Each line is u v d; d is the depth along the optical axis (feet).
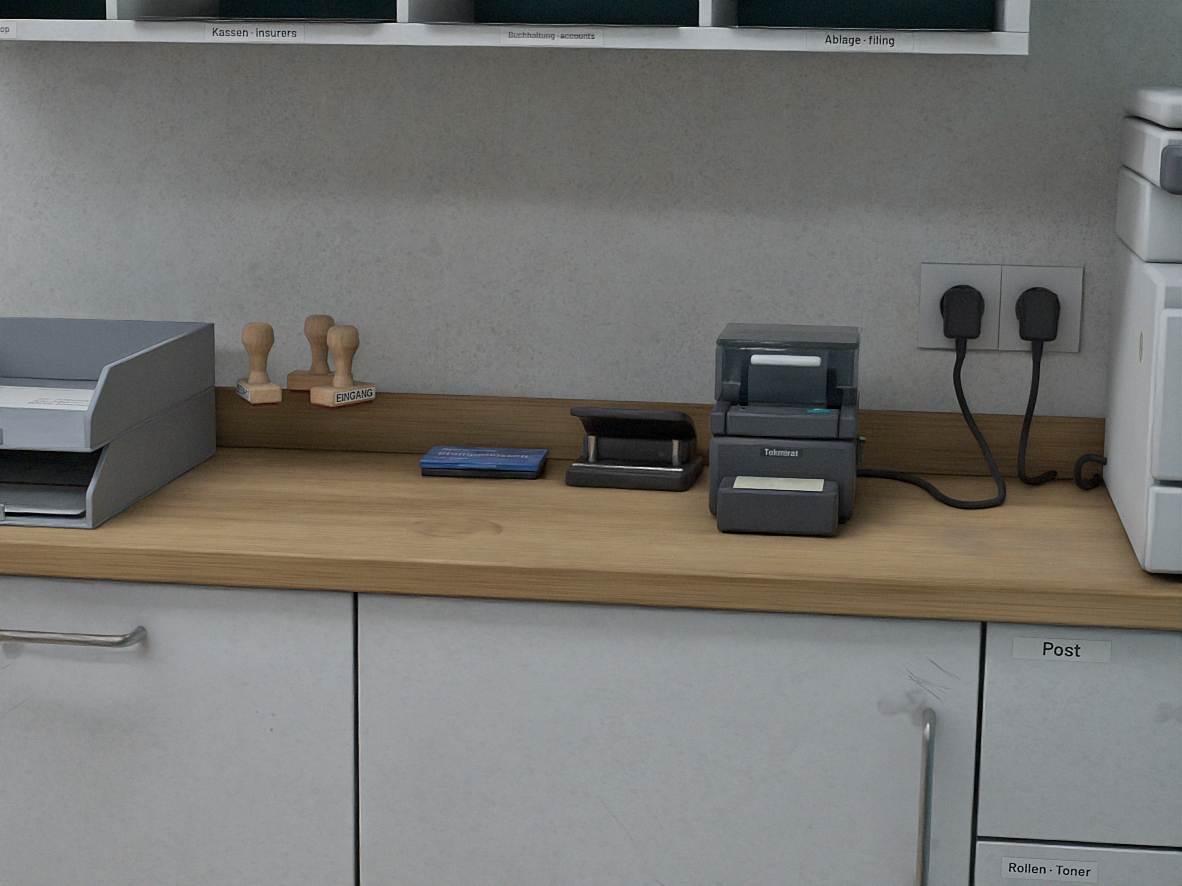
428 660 5.976
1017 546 6.125
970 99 6.971
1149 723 5.744
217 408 7.381
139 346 7.233
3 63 7.366
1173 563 5.710
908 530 6.304
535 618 5.915
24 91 7.373
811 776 5.890
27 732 6.170
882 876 5.913
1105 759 5.777
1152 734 5.748
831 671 5.833
